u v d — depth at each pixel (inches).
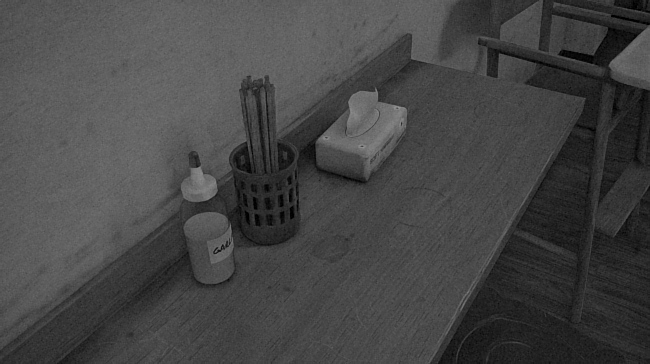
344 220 37.69
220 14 33.46
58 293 29.40
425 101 49.61
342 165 40.55
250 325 31.13
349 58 47.49
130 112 29.97
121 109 29.42
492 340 44.97
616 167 94.33
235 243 36.20
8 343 27.74
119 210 31.25
